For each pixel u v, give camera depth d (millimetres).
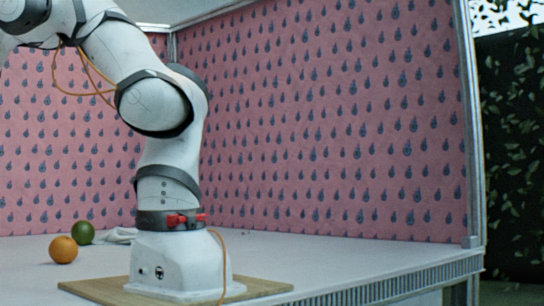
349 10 1724
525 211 4325
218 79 2288
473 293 1280
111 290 1130
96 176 2363
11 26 1258
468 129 1336
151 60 1148
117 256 1645
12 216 2221
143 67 1116
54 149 2314
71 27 1259
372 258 1319
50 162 2302
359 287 1079
